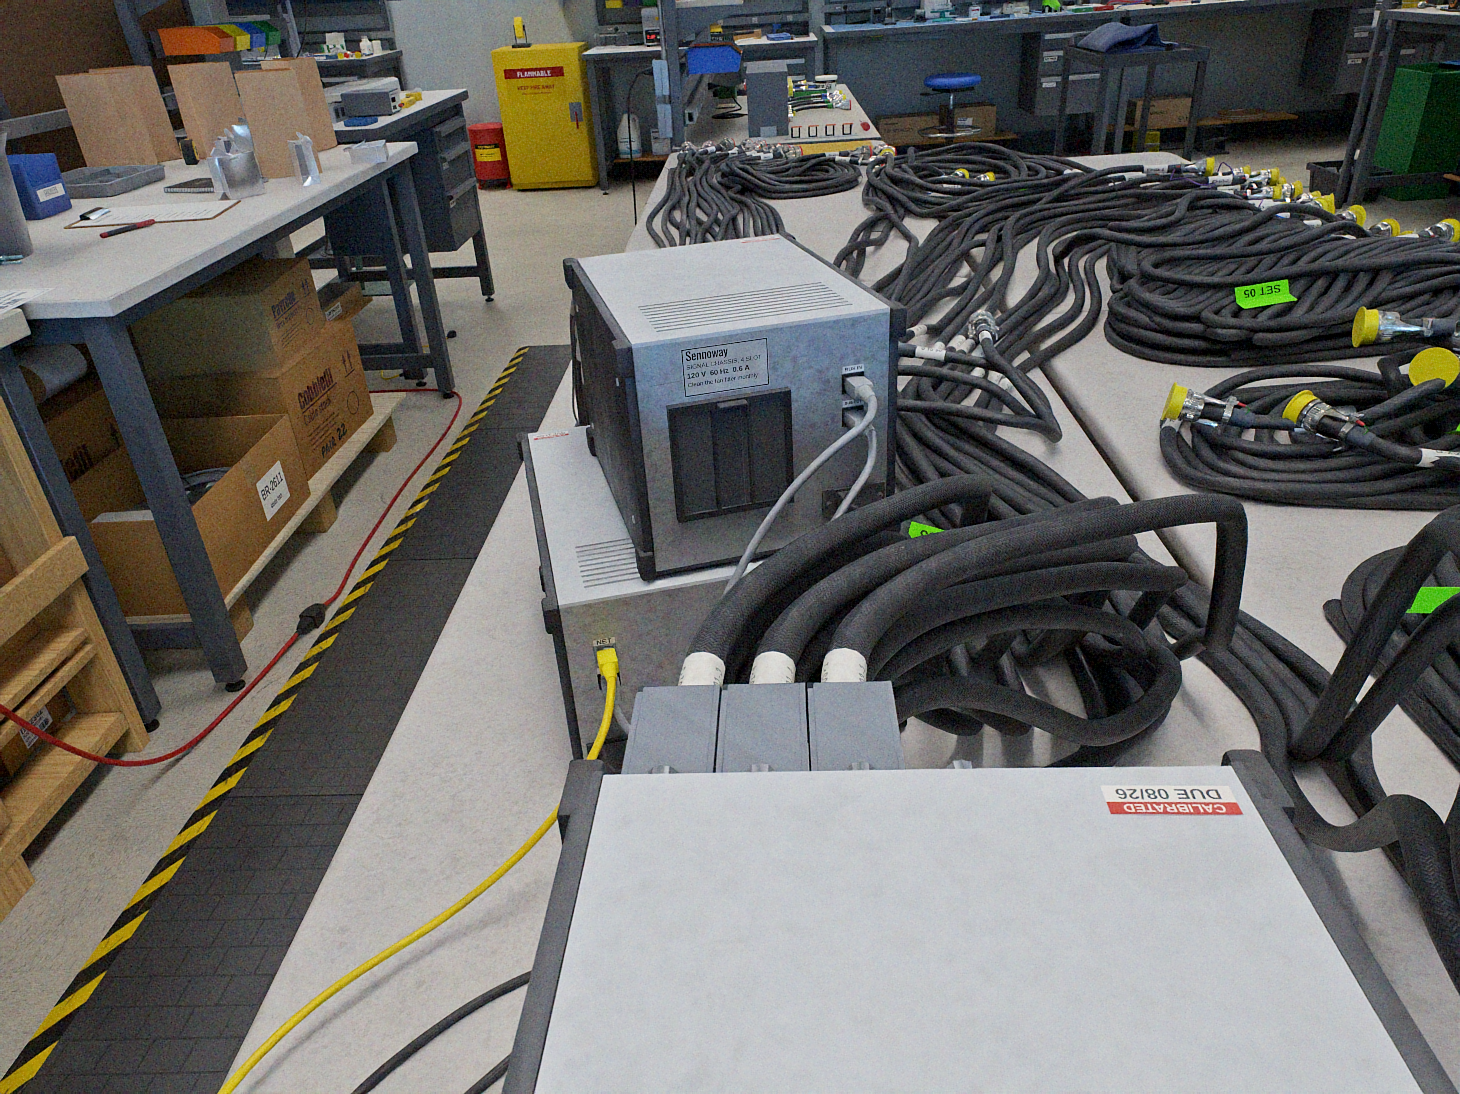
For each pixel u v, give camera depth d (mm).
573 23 7208
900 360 1665
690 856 275
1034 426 1247
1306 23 7118
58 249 2169
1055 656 947
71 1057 1492
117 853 1843
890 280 2045
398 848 783
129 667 2056
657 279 803
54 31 3164
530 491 903
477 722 910
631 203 6759
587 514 857
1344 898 697
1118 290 1730
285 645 2356
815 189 2852
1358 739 746
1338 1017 226
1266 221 1897
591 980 243
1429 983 640
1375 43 5066
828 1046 225
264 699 2214
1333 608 961
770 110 3852
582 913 261
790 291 752
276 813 1897
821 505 762
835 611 499
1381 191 5635
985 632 575
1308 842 740
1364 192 5287
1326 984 233
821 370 712
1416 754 812
